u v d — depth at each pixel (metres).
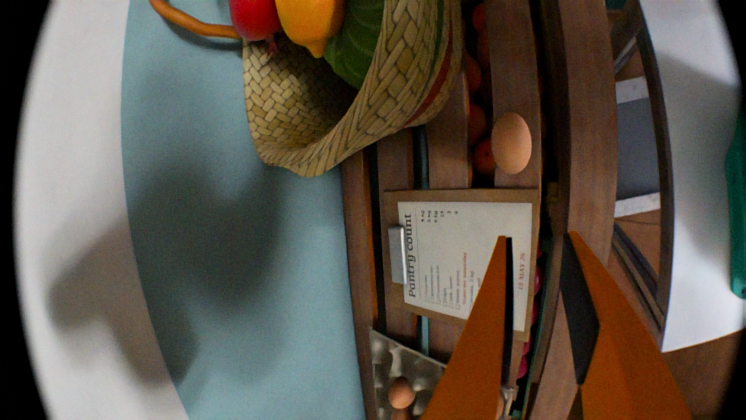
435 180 0.295
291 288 0.345
